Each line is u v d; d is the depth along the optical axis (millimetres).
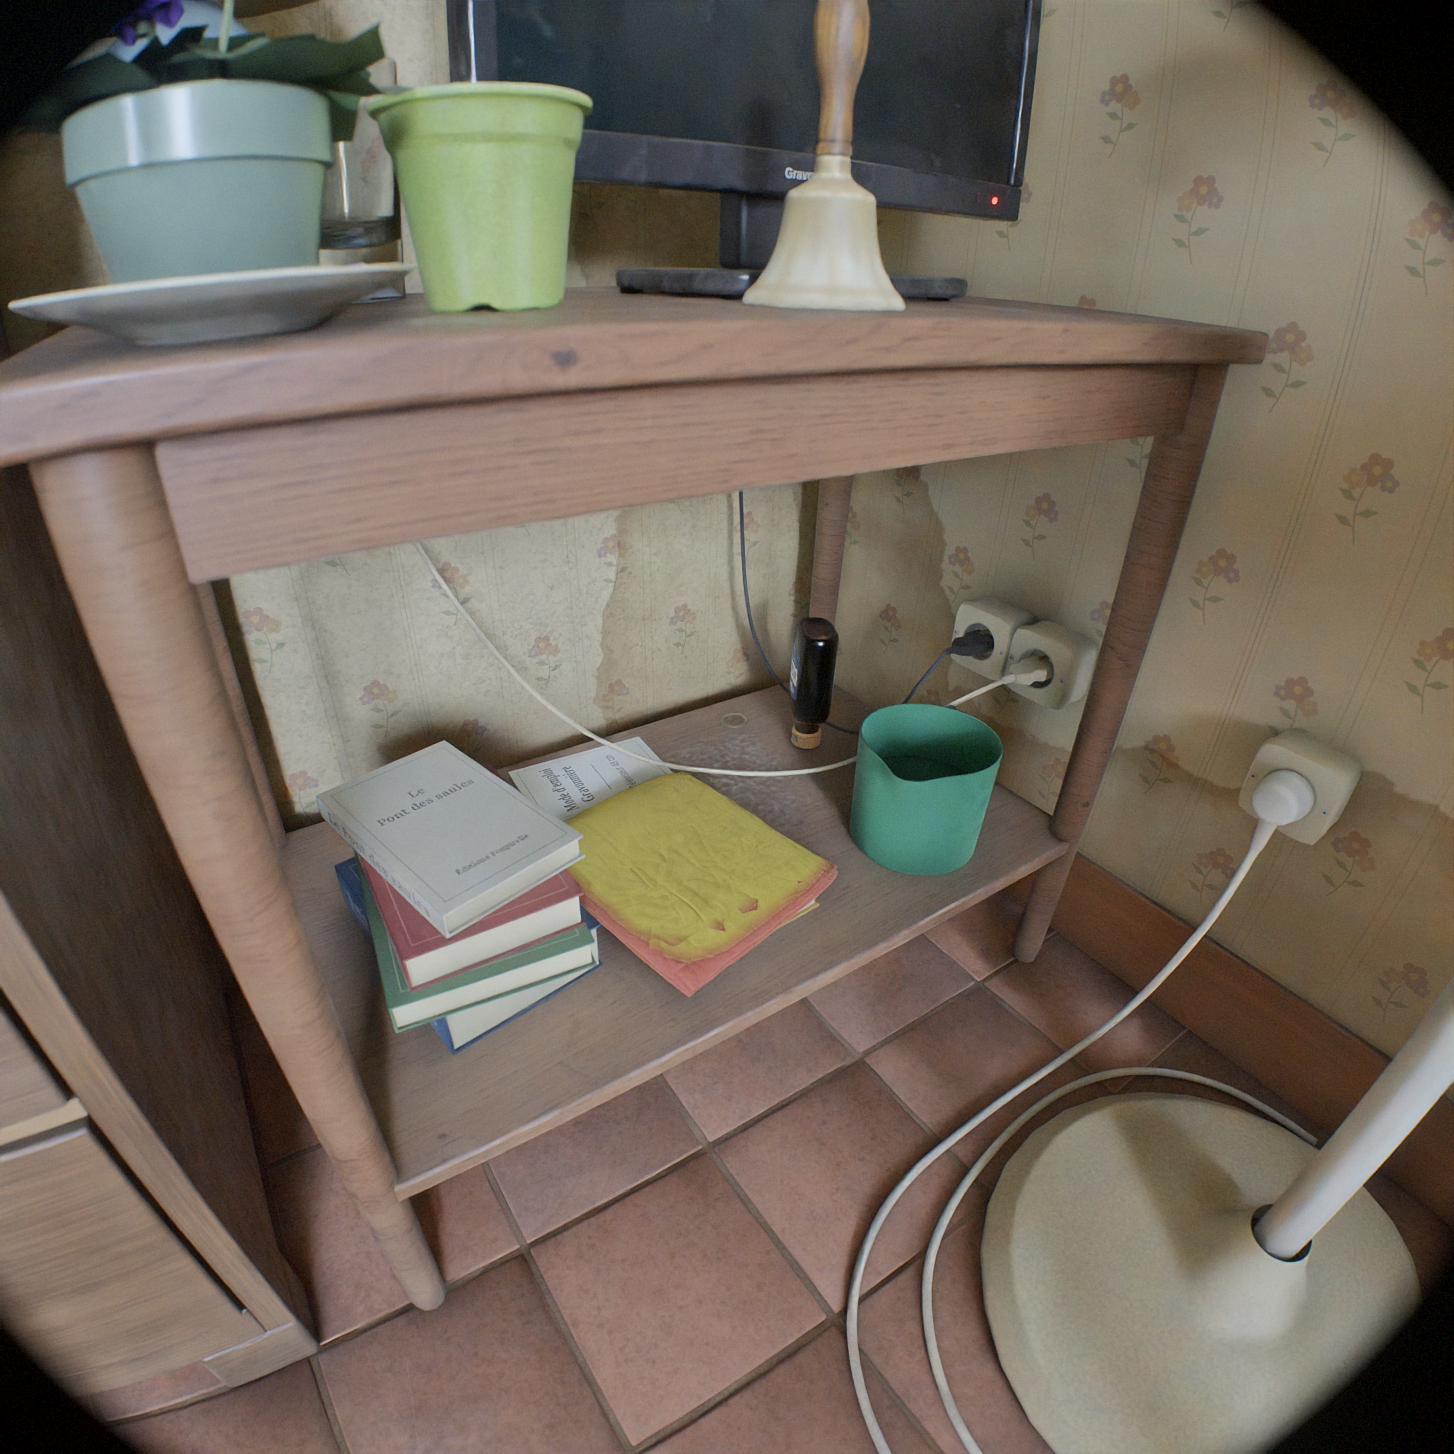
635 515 848
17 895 279
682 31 398
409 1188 452
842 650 1052
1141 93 541
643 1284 552
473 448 287
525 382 260
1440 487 466
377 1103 494
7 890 270
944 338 347
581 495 318
